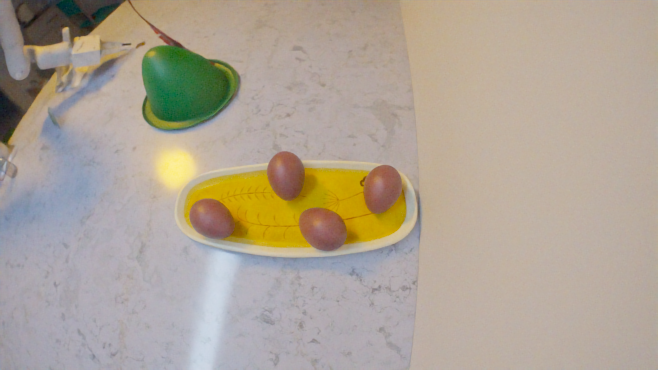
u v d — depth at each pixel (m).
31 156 0.472
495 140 0.220
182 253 0.386
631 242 0.067
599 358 0.064
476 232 0.236
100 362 0.282
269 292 0.366
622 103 0.077
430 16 0.439
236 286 0.367
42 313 0.299
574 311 0.095
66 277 0.343
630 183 0.073
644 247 0.059
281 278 0.376
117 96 0.559
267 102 0.535
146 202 0.425
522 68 0.174
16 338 0.255
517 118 0.185
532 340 0.121
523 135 0.176
